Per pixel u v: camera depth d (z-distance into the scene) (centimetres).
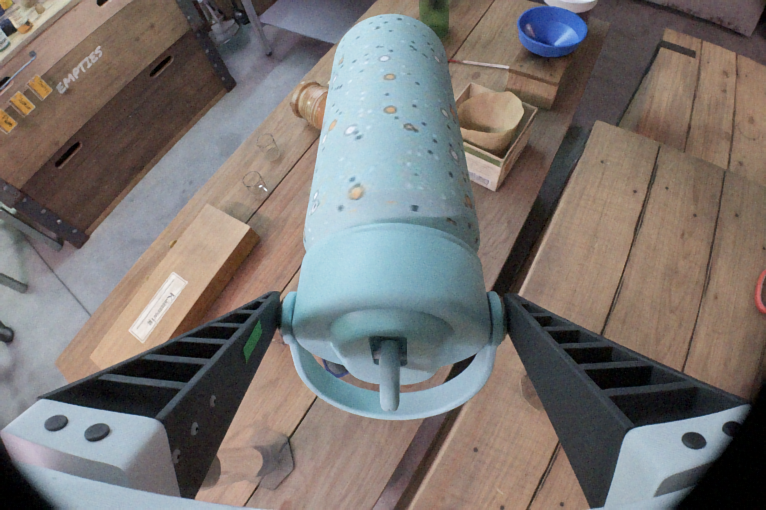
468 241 14.3
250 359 11.0
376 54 19.3
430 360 12.4
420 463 103.5
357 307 11.1
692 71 107.1
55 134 147.6
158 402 7.7
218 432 8.7
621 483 5.8
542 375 9.9
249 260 70.0
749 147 90.7
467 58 89.4
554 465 42.1
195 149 198.6
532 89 76.1
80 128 156.2
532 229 148.2
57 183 156.2
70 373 63.0
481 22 95.7
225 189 79.6
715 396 6.5
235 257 67.4
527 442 44.0
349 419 53.9
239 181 80.1
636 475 5.4
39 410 6.3
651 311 49.3
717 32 189.8
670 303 49.3
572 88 80.0
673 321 48.0
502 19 95.2
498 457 43.6
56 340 152.3
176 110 195.0
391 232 12.3
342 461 51.1
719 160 90.4
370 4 204.4
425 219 13.2
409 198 13.2
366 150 14.8
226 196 78.6
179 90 191.6
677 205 56.5
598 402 7.0
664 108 101.5
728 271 49.8
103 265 169.2
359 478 49.6
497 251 63.9
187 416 7.3
